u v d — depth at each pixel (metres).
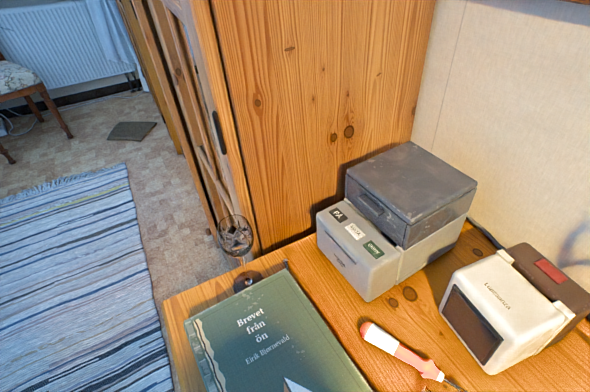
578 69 0.350
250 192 0.499
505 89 0.425
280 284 0.437
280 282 0.439
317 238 0.501
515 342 0.318
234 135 0.429
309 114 0.465
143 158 2.038
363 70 0.465
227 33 0.353
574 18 0.339
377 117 0.531
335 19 0.402
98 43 2.444
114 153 2.096
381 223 0.430
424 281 0.466
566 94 0.368
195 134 0.766
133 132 2.245
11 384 1.110
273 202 0.529
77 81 2.512
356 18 0.414
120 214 1.676
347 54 0.438
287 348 0.375
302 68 0.419
